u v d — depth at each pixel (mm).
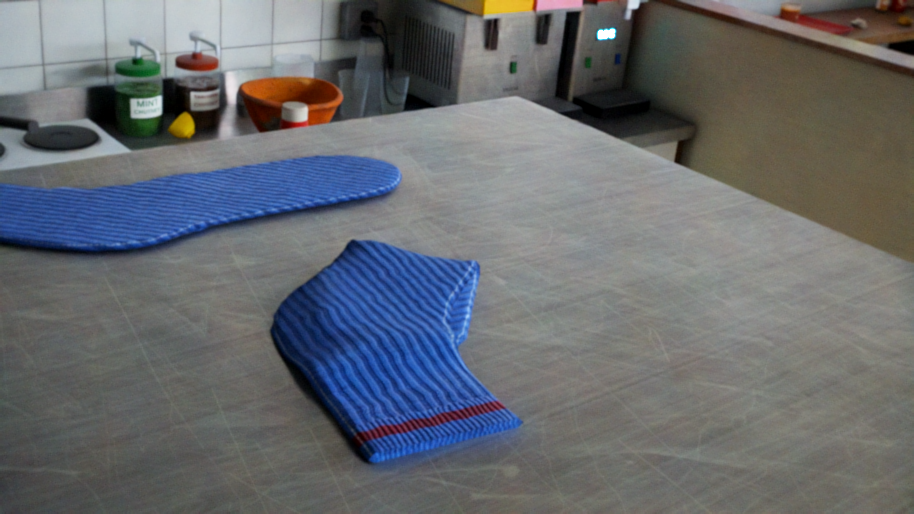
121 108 2547
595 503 408
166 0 2649
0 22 2427
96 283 530
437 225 633
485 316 536
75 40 2548
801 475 437
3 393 438
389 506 395
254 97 2546
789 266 626
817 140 2800
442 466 420
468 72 2859
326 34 2972
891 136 2638
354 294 525
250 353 483
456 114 830
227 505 387
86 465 401
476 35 2827
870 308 585
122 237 569
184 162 687
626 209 683
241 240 589
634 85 3247
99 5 2551
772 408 482
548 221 654
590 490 415
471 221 643
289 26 2891
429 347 485
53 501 381
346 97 3021
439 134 783
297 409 447
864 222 2741
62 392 442
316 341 485
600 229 650
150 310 510
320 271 547
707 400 483
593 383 487
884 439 467
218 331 498
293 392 458
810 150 2822
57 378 451
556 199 688
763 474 435
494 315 537
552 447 439
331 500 395
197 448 416
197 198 624
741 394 490
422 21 2927
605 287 578
